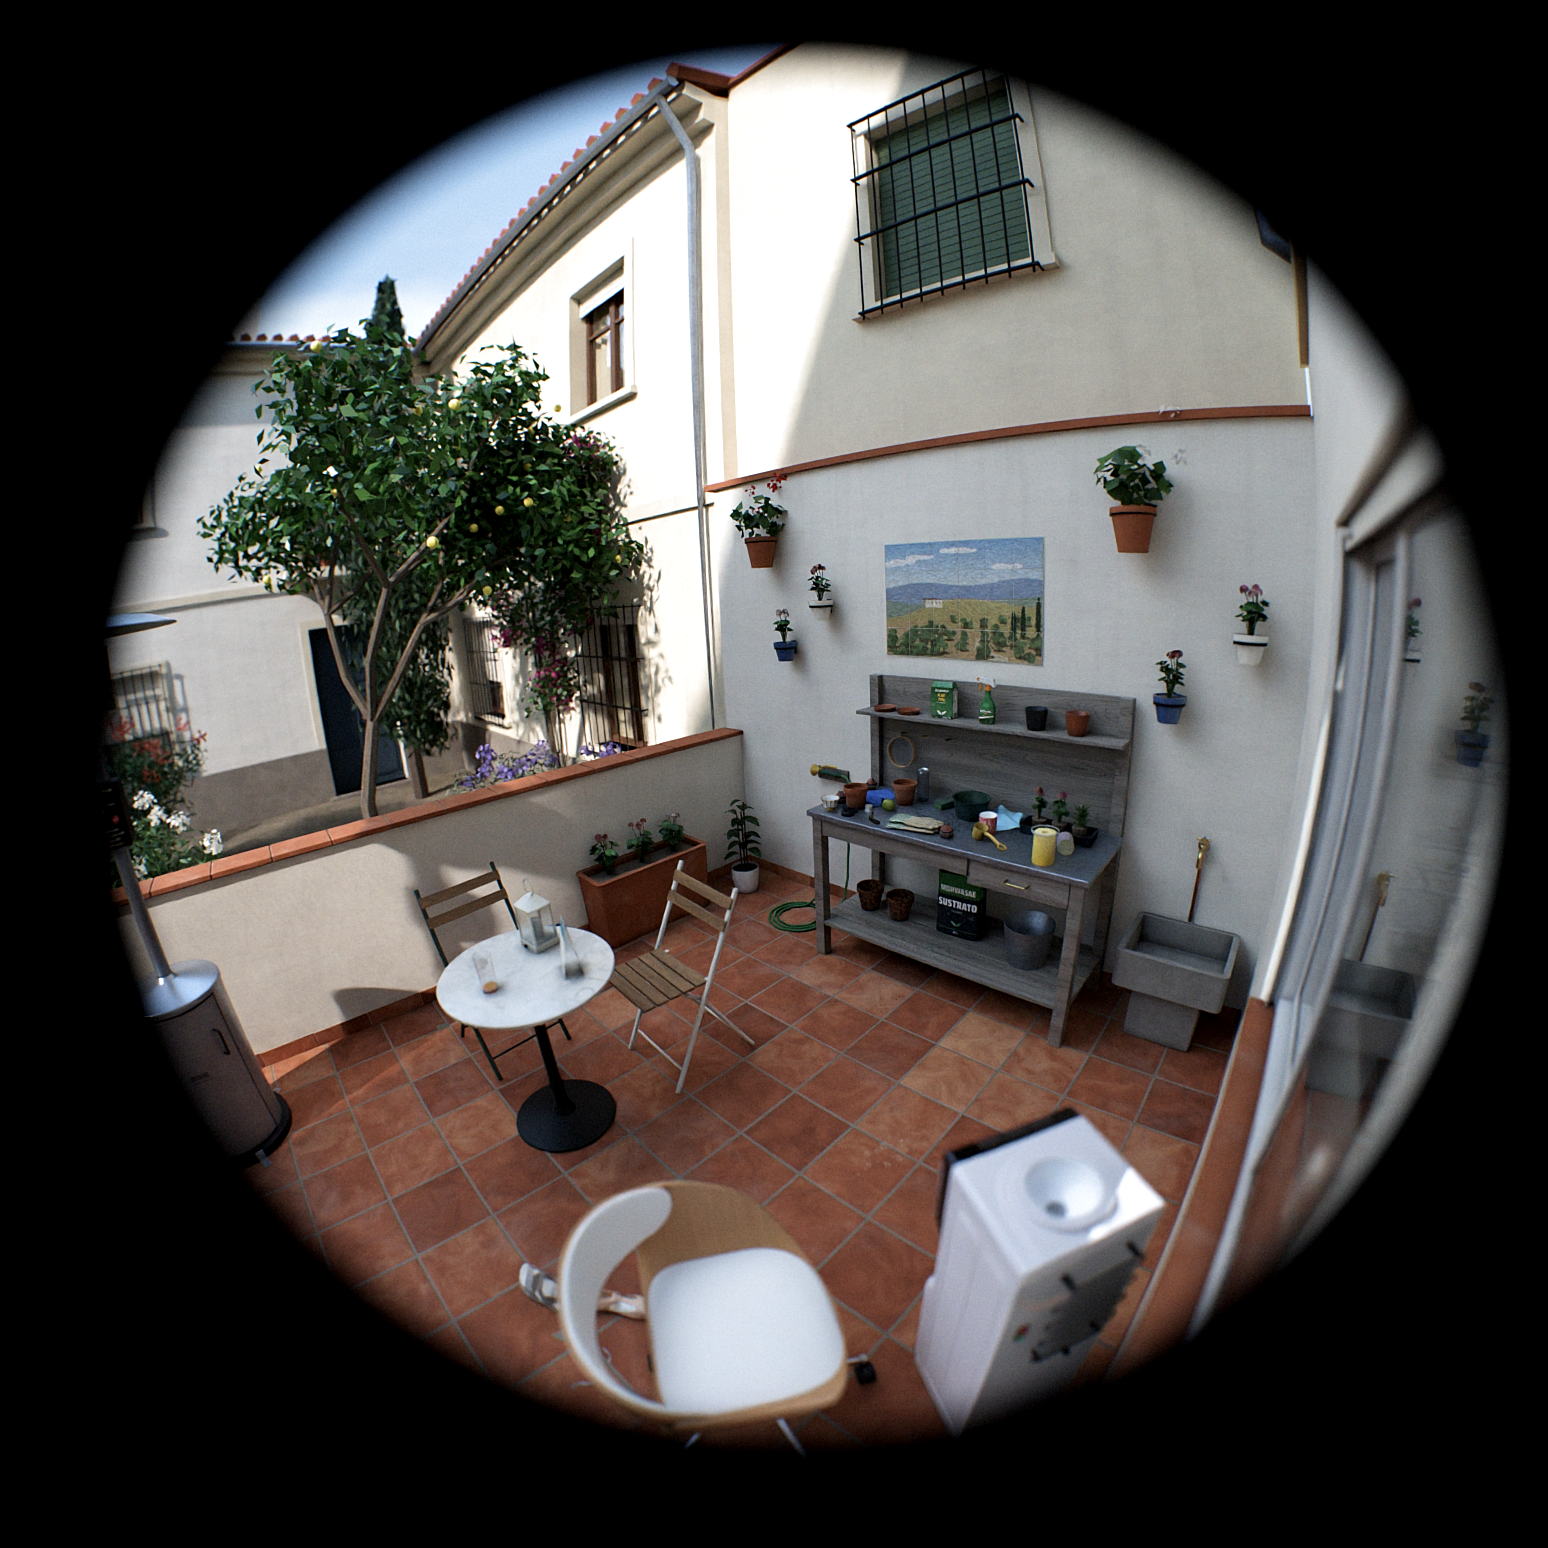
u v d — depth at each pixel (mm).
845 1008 2966
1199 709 2420
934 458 3001
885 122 2829
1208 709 2393
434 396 2933
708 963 3397
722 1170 2020
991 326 2880
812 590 3604
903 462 3124
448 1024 2785
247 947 2228
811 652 3841
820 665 3815
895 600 3349
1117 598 2565
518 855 3290
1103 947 2848
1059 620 2772
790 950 3508
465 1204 1771
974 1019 2811
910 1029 2779
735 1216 1308
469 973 2042
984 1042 2643
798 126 3232
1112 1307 882
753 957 3450
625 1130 2202
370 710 4601
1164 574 2401
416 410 3371
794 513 3692
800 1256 1278
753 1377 943
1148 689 2558
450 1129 2116
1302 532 1976
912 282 3185
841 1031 2795
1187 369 2318
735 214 3783
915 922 3335
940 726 3288
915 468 3086
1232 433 2059
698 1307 1108
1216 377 2243
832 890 4146
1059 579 2727
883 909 3485
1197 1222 836
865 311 3233
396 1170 1865
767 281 3756
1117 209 2258
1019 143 2409
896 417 3402
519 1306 1416
